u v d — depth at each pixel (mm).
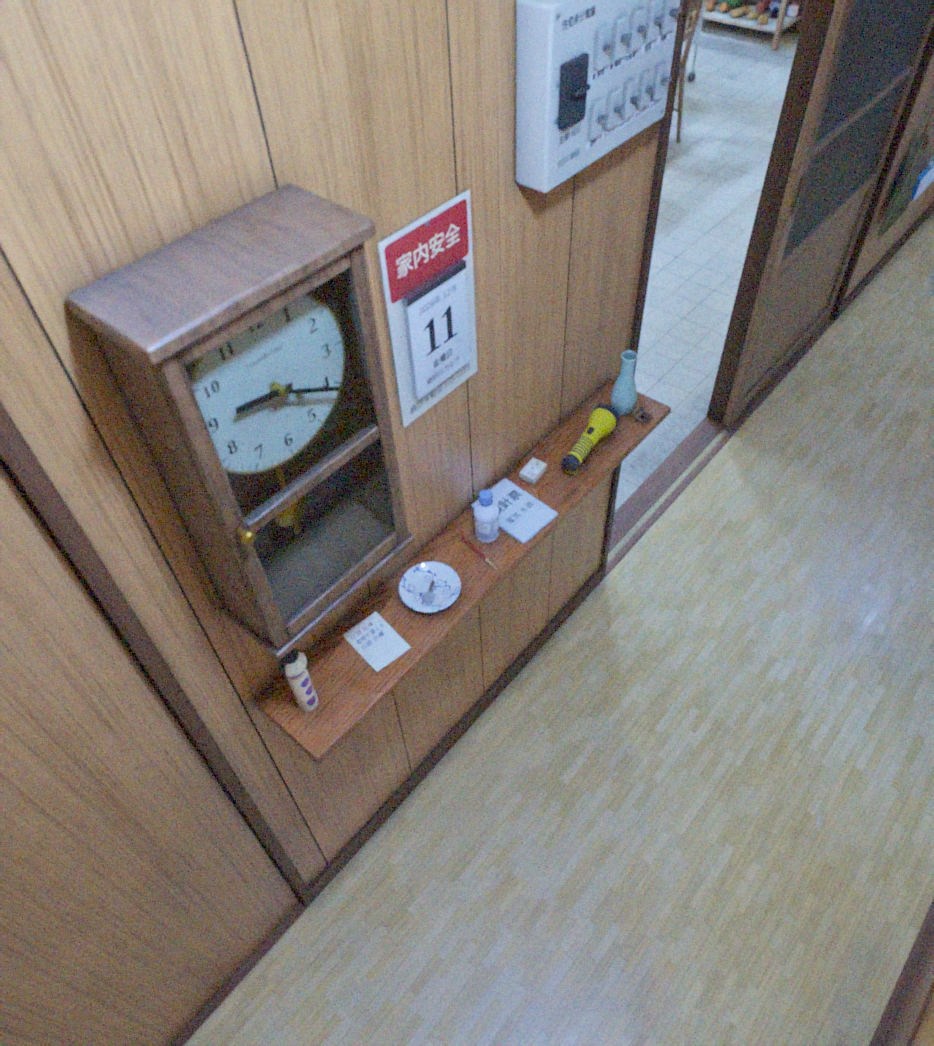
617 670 2477
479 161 1204
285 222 882
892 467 3015
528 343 1579
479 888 2066
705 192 4477
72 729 1120
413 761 2173
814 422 3195
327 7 882
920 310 3671
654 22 1259
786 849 2104
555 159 1243
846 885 2039
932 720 2331
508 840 2144
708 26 6238
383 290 1173
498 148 1224
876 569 2701
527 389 1667
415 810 2207
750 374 3066
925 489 2935
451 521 1682
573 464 1717
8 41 667
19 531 905
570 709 2395
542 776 2259
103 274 827
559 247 1499
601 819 2173
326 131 960
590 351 1816
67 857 1244
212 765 1398
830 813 2162
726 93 5373
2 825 1103
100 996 1515
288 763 1631
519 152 1251
